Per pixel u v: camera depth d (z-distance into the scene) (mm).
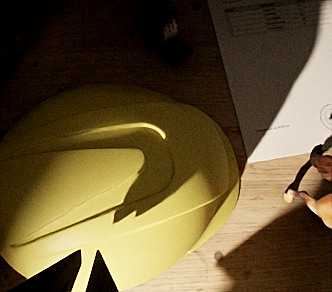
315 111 396
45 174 196
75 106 223
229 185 359
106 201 195
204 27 424
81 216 194
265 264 346
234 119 391
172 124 222
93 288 133
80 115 209
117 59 407
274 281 342
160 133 217
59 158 197
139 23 422
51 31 414
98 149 198
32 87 392
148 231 208
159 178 207
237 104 394
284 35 424
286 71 409
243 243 351
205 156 228
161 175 208
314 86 405
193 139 226
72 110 221
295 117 393
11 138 224
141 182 202
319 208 285
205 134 239
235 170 369
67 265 153
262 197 366
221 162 245
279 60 413
